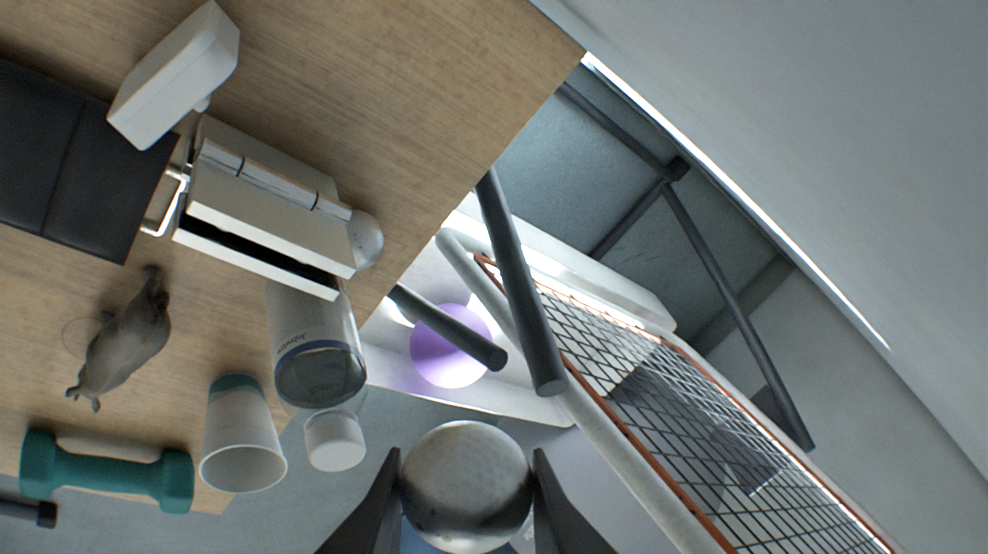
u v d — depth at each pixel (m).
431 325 0.661
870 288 0.332
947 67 0.052
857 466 1.635
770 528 1.766
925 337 0.266
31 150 0.258
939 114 0.063
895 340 0.502
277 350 0.348
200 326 0.419
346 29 0.322
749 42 0.114
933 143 0.072
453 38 0.352
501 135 0.414
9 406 0.385
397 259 0.453
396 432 1.899
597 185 1.511
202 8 0.269
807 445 1.071
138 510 1.687
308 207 0.327
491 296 0.696
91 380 0.345
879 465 1.585
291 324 0.353
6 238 0.305
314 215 0.328
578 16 0.392
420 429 1.937
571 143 1.390
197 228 0.268
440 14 0.338
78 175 0.283
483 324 1.127
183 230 0.260
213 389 0.448
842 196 0.173
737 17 0.105
